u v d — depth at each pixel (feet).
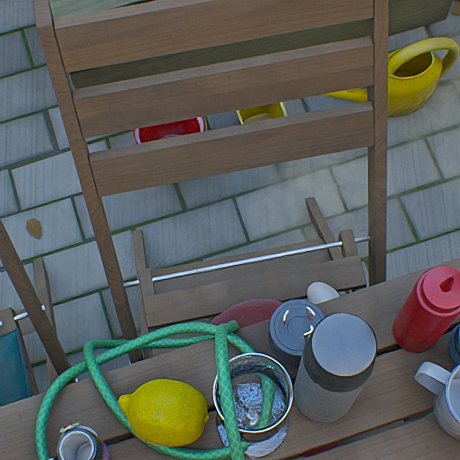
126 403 3.335
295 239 6.258
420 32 6.825
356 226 6.283
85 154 4.014
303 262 5.708
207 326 3.562
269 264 5.712
